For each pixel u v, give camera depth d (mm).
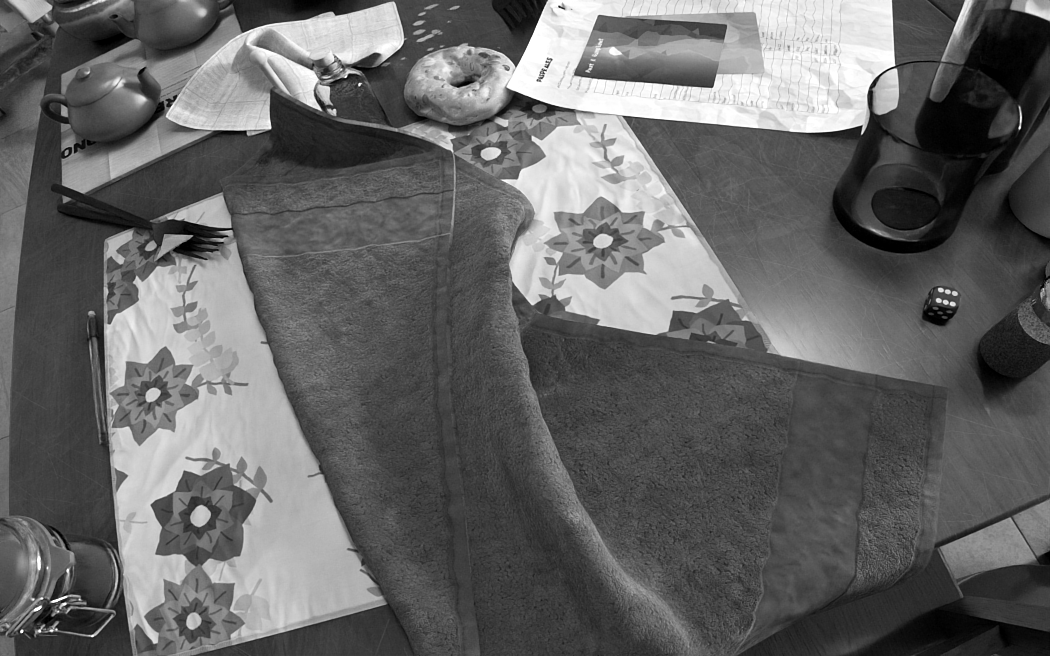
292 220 488
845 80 483
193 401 438
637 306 419
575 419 387
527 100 520
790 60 501
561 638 331
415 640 331
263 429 420
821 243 421
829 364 383
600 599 317
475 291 412
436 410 394
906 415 357
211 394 438
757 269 419
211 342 458
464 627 334
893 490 339
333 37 599
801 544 332
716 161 464
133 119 557
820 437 359
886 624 565
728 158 464
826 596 323
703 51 517
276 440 414
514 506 358
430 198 477
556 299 431
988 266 394
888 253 410
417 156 493
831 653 561
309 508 390
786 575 326
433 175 486
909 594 573
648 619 314
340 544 377
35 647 371
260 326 458
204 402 436
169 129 576
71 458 433
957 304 370
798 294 407
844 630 569
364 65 572
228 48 583
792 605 322
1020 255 394
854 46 499
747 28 524
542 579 346
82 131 553
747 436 366
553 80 518
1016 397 354
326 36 602
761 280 415
